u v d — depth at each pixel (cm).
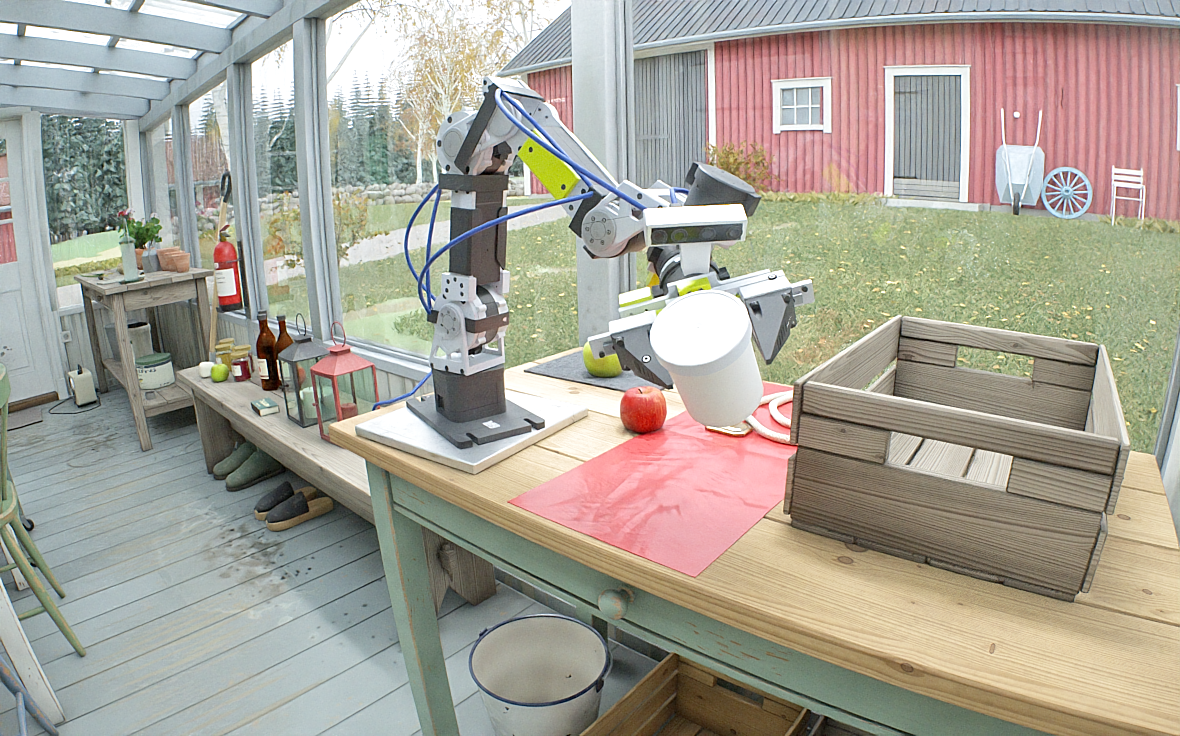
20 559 117.3
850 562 54.1
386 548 95.3
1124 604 42.3
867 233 726.6
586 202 66.1
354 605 164.9
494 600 169.8
